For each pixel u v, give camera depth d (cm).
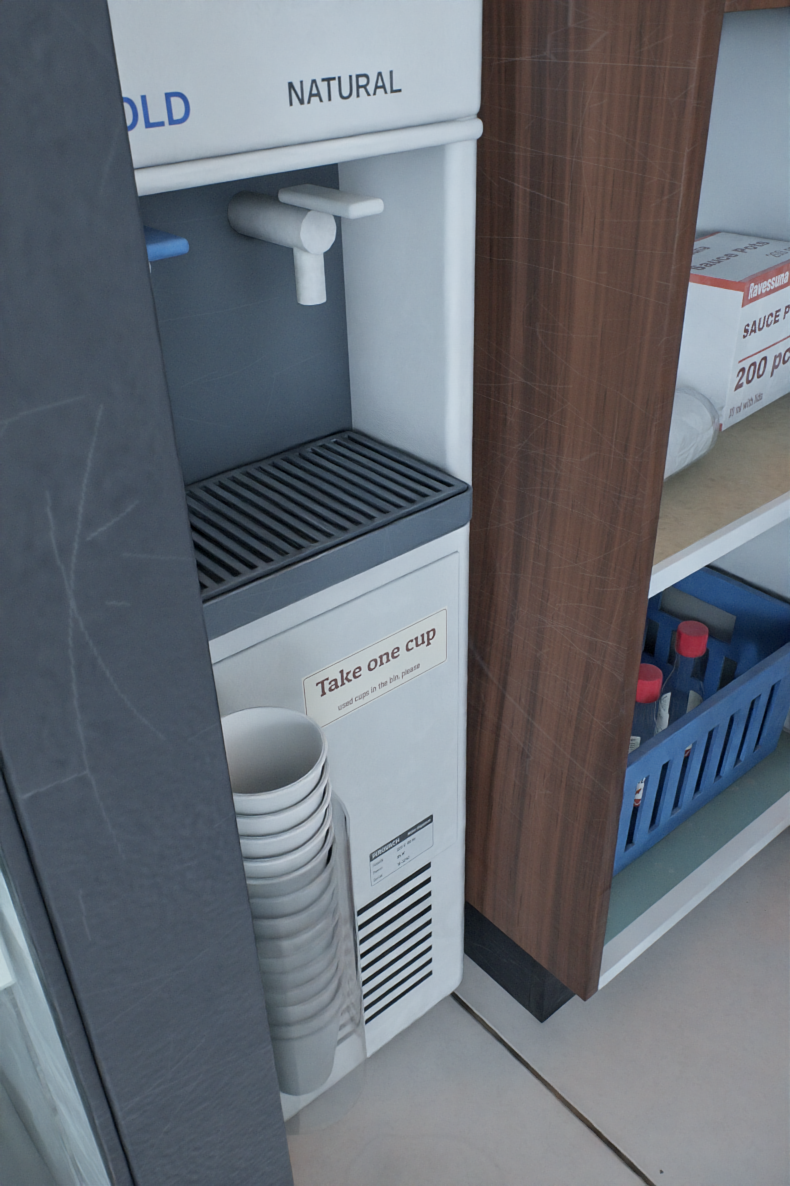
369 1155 87.4
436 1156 87.1
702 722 92.2
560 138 56.3
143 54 43.5
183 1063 27.2
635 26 50.3
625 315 57.4
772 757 111.3
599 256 57.3
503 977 100.1
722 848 100.3
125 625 20.2
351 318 70.0
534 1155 86.9
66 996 23.9
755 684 96.7
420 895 86.4
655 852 100.1
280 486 65.9
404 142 54.1
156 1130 27.6
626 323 57.5
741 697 95.8
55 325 16.8
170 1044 26.5
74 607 19.2
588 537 66.4
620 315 57.7
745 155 94.2
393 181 61.5
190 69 45.1
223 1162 30.5
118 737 21.2
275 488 65.9
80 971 23.3
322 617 64.5
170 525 19.9
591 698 72.2
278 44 47.3
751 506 76.0
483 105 59.7
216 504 64.0
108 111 16.0
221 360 65.2
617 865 96.5
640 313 56.5
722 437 86.9
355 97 51.1
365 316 68.6
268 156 49.4
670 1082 92.1
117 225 16.8
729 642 117.4
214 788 23.7
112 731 21.0
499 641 78.2
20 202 15.6
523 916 90.8
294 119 49.4
